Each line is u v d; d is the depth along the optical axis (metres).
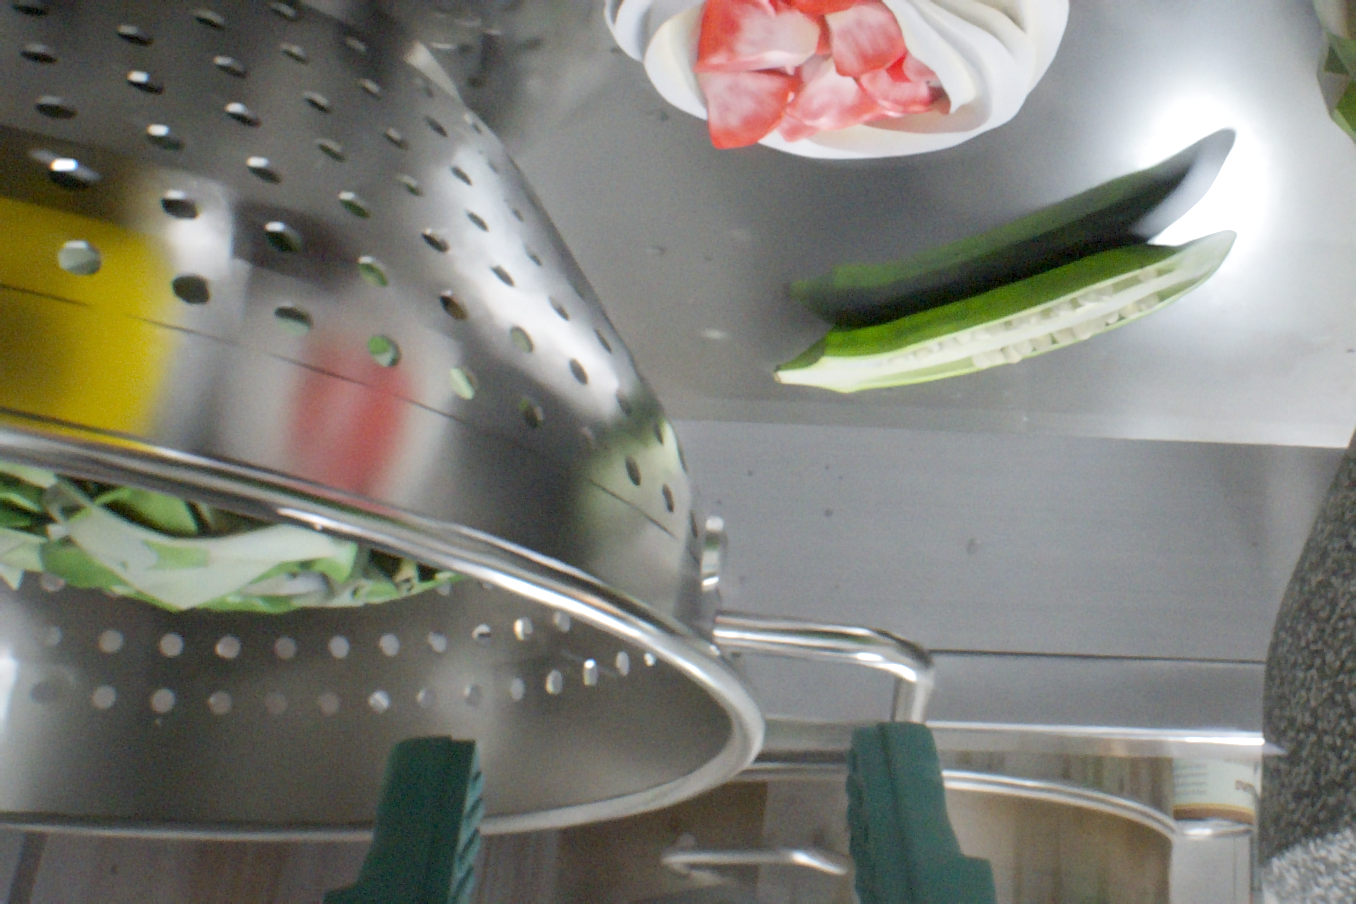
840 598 0.860
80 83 0.249
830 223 0.407
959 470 0.890
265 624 0.436
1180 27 0.337
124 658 0.434
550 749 0.407
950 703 0.841
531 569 0.248
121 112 0.248
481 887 1.573
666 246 0.419
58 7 0.263
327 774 0.428
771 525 0.873
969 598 0.863
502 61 0.352
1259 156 0.377
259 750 0.431
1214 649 0.858
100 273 0.228
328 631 0.435
